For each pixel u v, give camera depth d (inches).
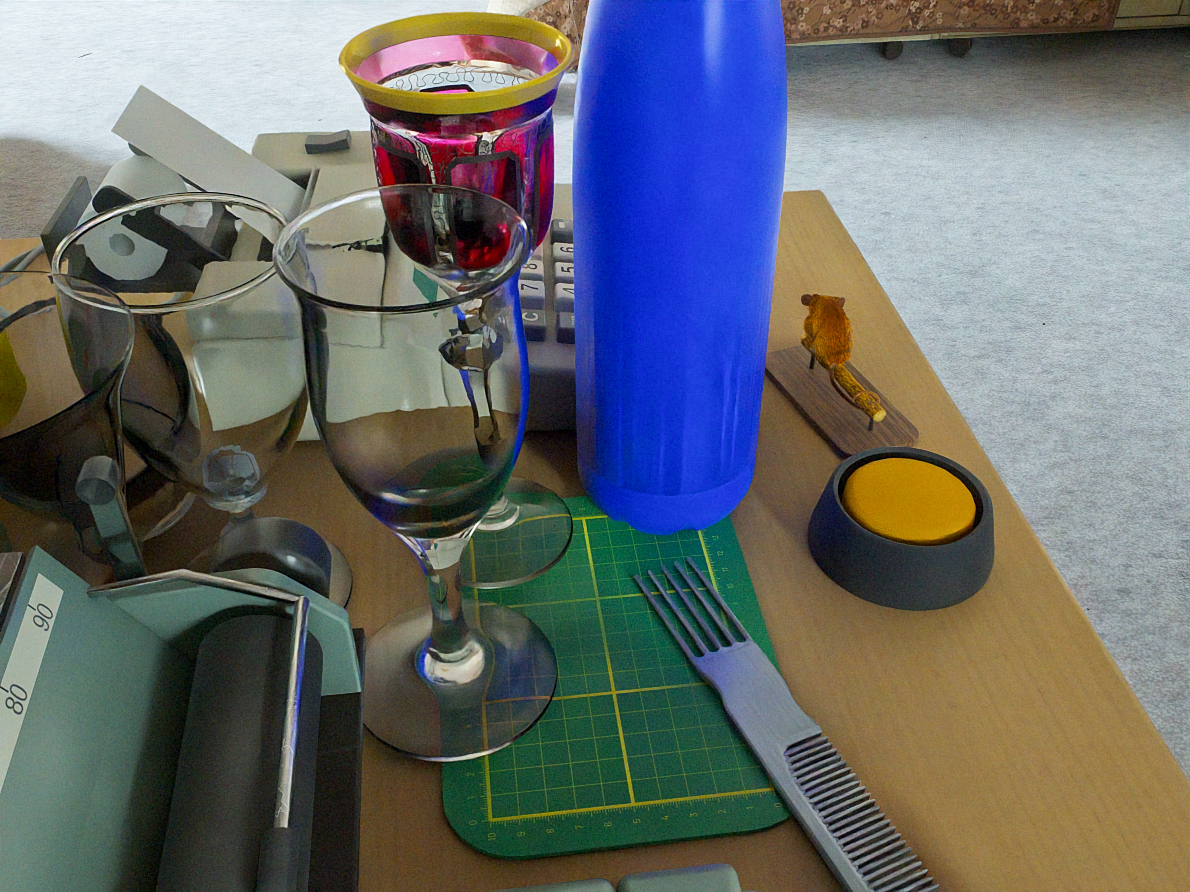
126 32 119.39
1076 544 60.06
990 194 90.89
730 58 15.05
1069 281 80.60
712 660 17.79
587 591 19.16
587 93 15.97
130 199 21.49
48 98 105.94
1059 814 16.00
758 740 16.63
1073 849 15.58
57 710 10.75
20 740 10.20
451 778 16.33
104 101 105.39
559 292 22.86
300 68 111.61
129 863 10.64
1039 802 16.15
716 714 17.19
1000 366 72.58
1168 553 59.53
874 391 23.42
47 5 125.96
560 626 18.55
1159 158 95.93
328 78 109.64
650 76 15.14
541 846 15.49
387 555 19.98
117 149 97.43
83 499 11.53
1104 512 61.98
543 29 15.62
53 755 10.45
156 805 11.30
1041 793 16.26
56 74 110.47
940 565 18.57
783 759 16.39
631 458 18.89
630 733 16.93
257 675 11.63
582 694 17.49
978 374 71.91
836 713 17.34
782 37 15.74
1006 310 77.67
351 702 13.46
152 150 21.41
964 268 81.99
